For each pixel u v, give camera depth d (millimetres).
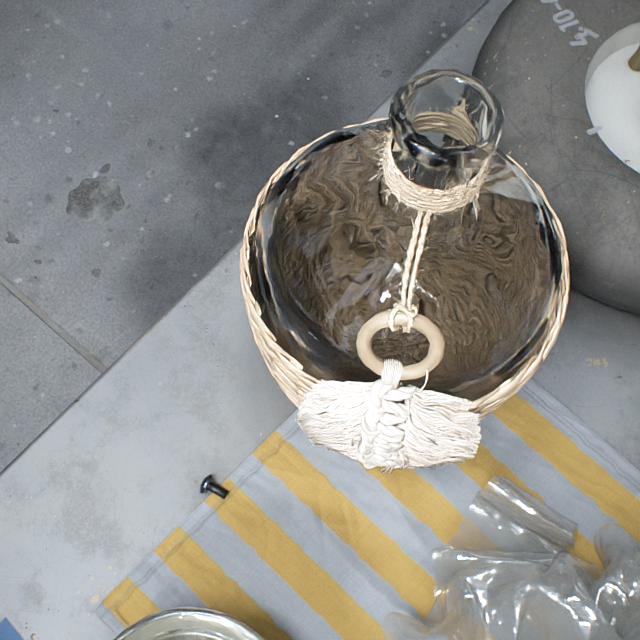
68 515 668
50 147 1793
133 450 685
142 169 1788
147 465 682
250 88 1855
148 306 1701
